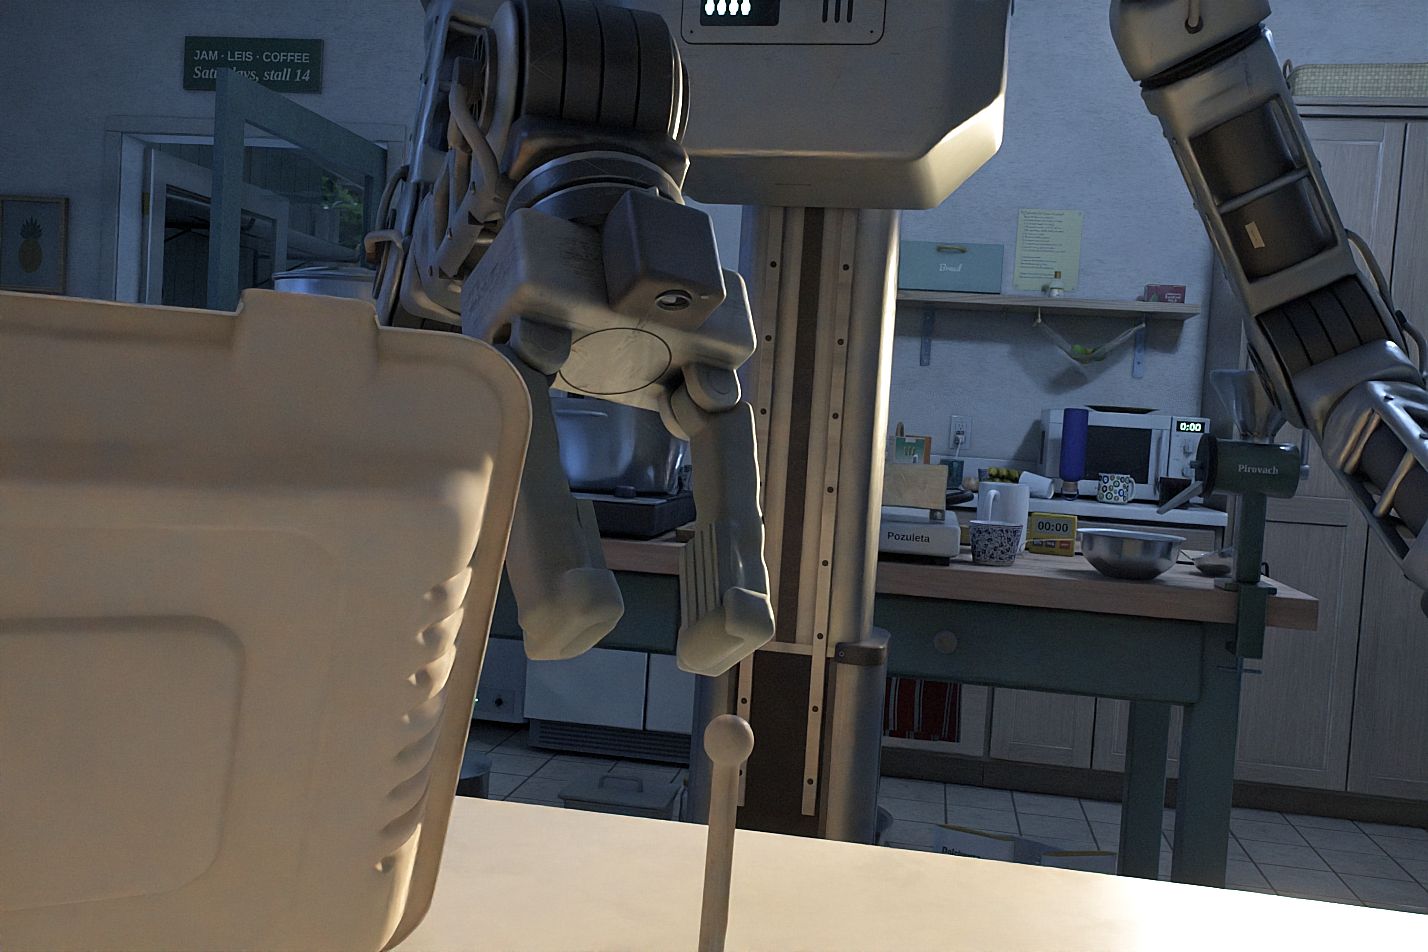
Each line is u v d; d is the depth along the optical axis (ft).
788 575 3.405
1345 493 12.350
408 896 1.043
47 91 16.340
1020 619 6.212
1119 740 12.431
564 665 12.799
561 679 12.809
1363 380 2.680
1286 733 12.512
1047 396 14.392
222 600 0.785
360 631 0.832
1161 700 6.177
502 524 0.927
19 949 0.843
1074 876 1.751
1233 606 5.848
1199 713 6.125
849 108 2.676
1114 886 1.723
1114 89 14.165
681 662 1.256
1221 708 6.107
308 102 15.759
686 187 3.138
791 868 1.706
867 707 3.401
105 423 0.745
